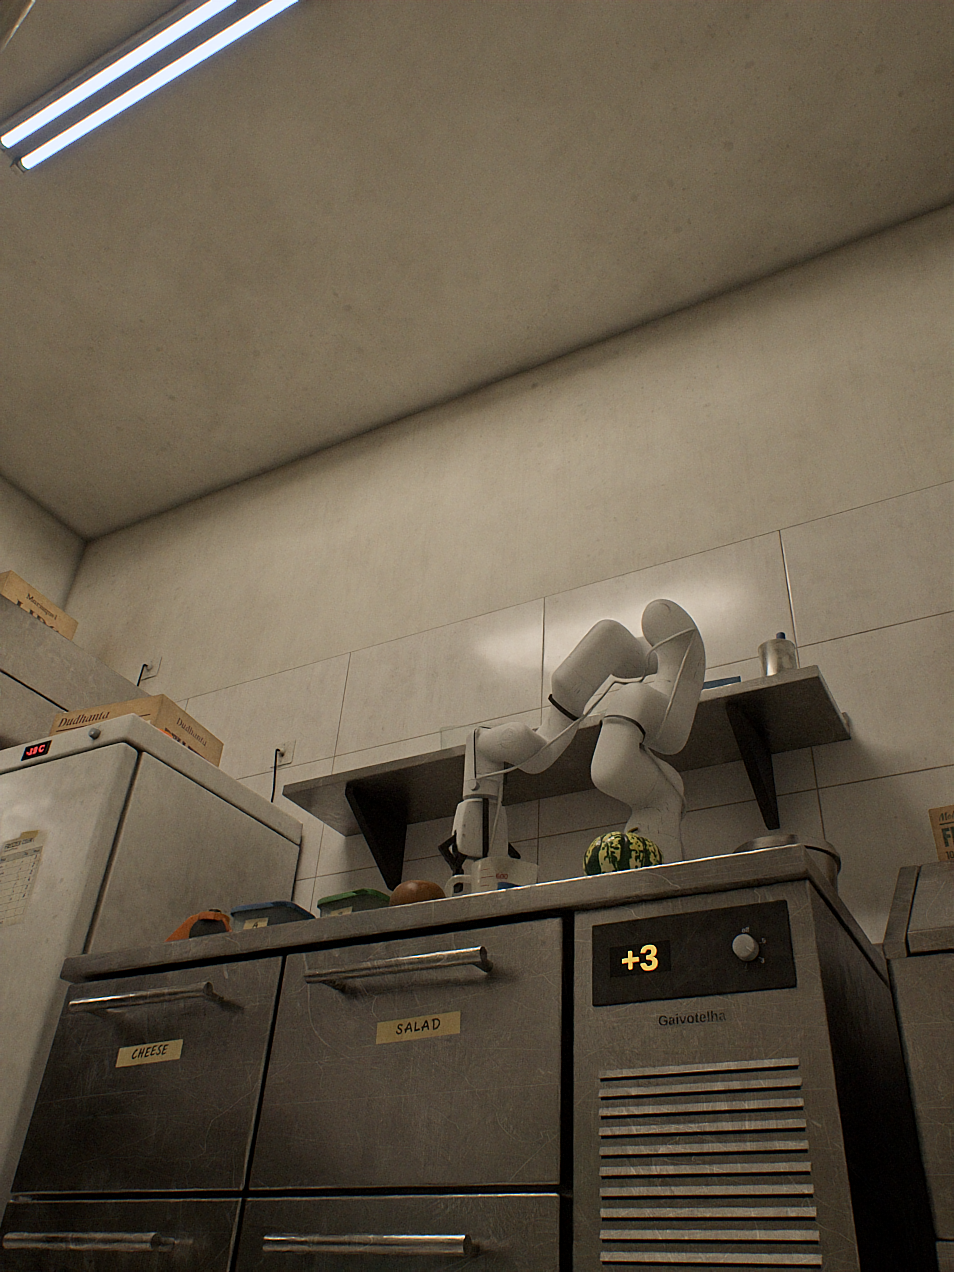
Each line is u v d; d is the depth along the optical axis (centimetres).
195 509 395.5
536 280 310.4
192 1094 157.6
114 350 340.5
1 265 315.2
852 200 284.3
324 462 368.7
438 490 327.5
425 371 341.4
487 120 270.8
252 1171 145.3
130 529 412.0
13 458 385.3
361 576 323.2
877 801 204.2
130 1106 162.3
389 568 318.5
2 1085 187.0
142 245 307.0
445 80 262.8
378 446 357.4
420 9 249.1
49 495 401.5
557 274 308.3
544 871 233.1
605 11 247.5
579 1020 134.8
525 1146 128.3
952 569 223.6
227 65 262.3
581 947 140.2
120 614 381.2
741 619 243.7
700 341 304.2
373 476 349.2
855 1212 109.8
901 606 224.8
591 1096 128.7
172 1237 146.0
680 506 272.7
